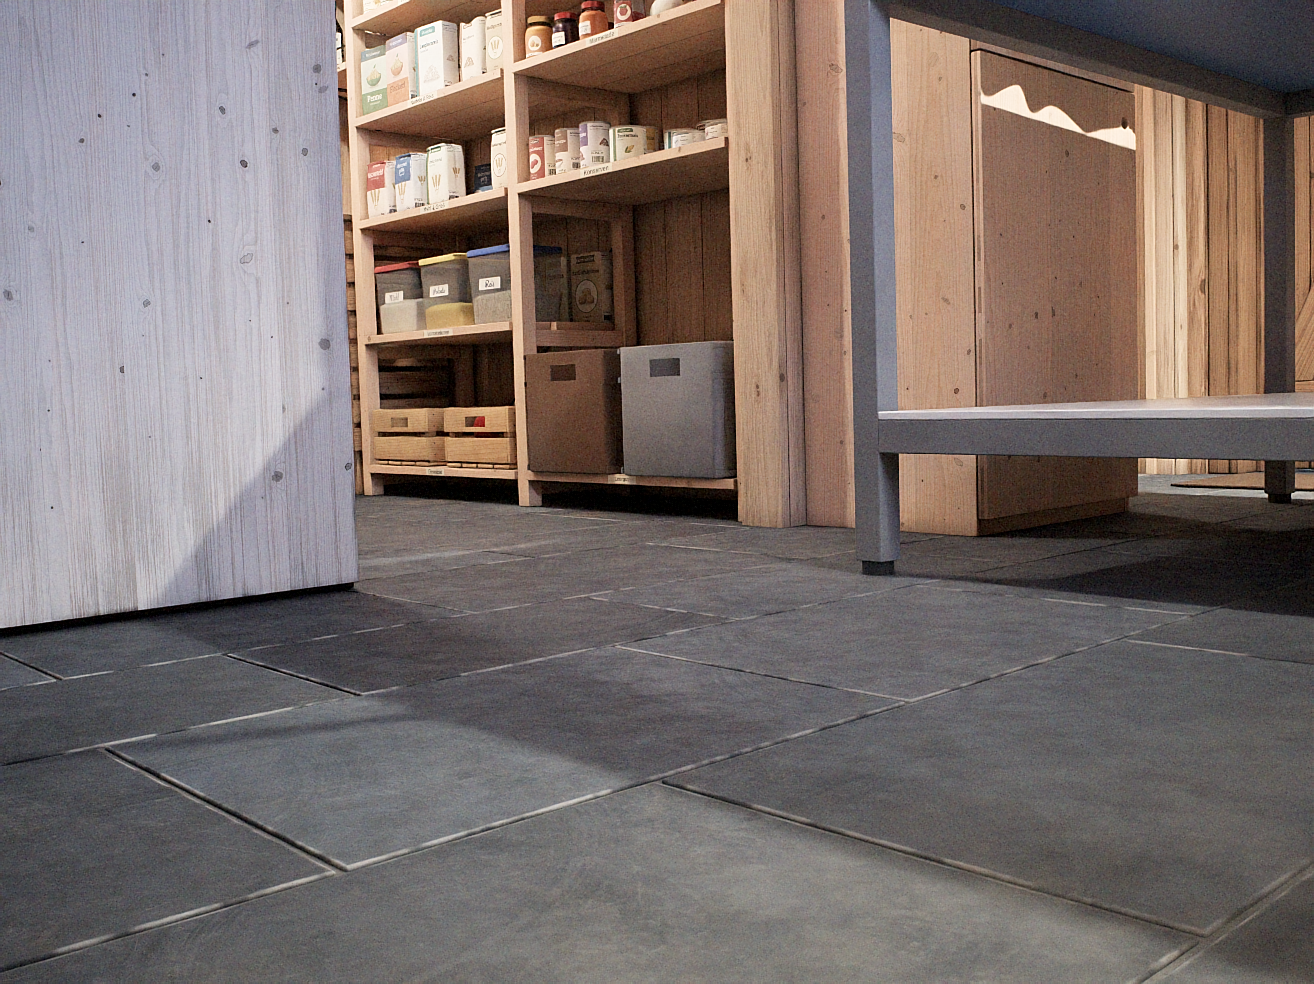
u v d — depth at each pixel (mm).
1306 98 2655
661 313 3410
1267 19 2126
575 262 3512
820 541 2326
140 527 1669
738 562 2077
